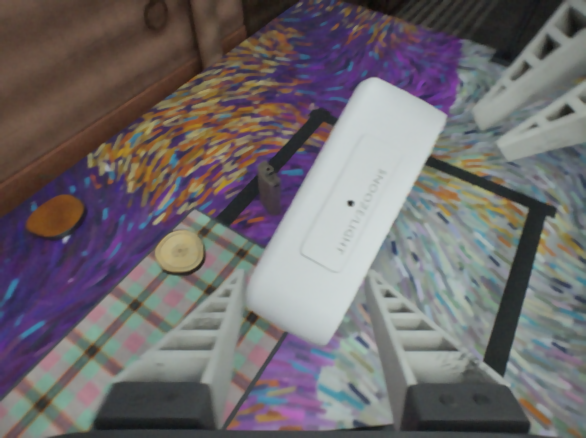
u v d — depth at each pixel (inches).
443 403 4.21
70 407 17.94
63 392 18.31
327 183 6.74
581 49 5.75
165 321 20.52
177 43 47.56
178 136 29.40
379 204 6.67
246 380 18.86
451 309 21.54
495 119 6.66
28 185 39.33
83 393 18.31
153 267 22.44
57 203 24.73
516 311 21.57
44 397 18.16
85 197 25.61
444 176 27.64
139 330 20.20
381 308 6.01
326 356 19.81
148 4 40.52
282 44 37.65
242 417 18.02
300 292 6.48
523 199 26.52
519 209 25.99
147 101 47.34
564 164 28.70
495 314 21.43
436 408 4.16
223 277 22.17
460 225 25.06
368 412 18.30
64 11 34.71
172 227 24.16
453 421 4.06
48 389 18.37
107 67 41.02
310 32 39.16
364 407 18.42
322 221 6.59
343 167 6.78
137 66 44.19
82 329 20.15
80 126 41.67
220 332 5.44
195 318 5.82
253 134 29.76
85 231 24.00
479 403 4.19
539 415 18.42
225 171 27.36
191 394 4.35
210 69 34.80
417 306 21.59
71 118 40.32
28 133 37.24
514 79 6.36
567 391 19.10
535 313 21.53
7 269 22.29
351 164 6.72
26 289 21.58
